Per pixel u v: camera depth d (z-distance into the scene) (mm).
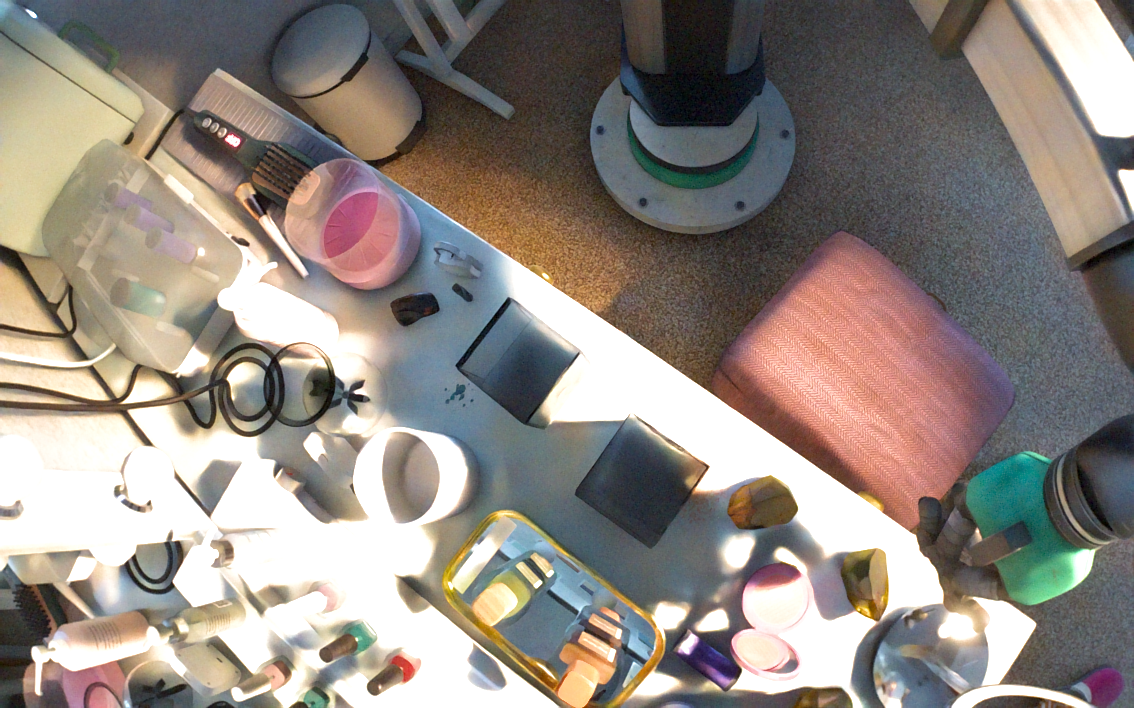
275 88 1342
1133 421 249
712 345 1313
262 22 1191
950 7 266
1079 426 1135
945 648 455
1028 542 286
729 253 1344
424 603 546
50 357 658
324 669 478
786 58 1410
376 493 514
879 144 1332
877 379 813
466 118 1519
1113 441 238
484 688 483
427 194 1495
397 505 536
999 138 1283
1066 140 230
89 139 664
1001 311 1215
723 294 1329
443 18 1245
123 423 677
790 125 1325
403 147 1483
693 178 1284
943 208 1279
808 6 1429
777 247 1328
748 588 504
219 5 1073
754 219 1349
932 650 457
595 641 498
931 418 789
